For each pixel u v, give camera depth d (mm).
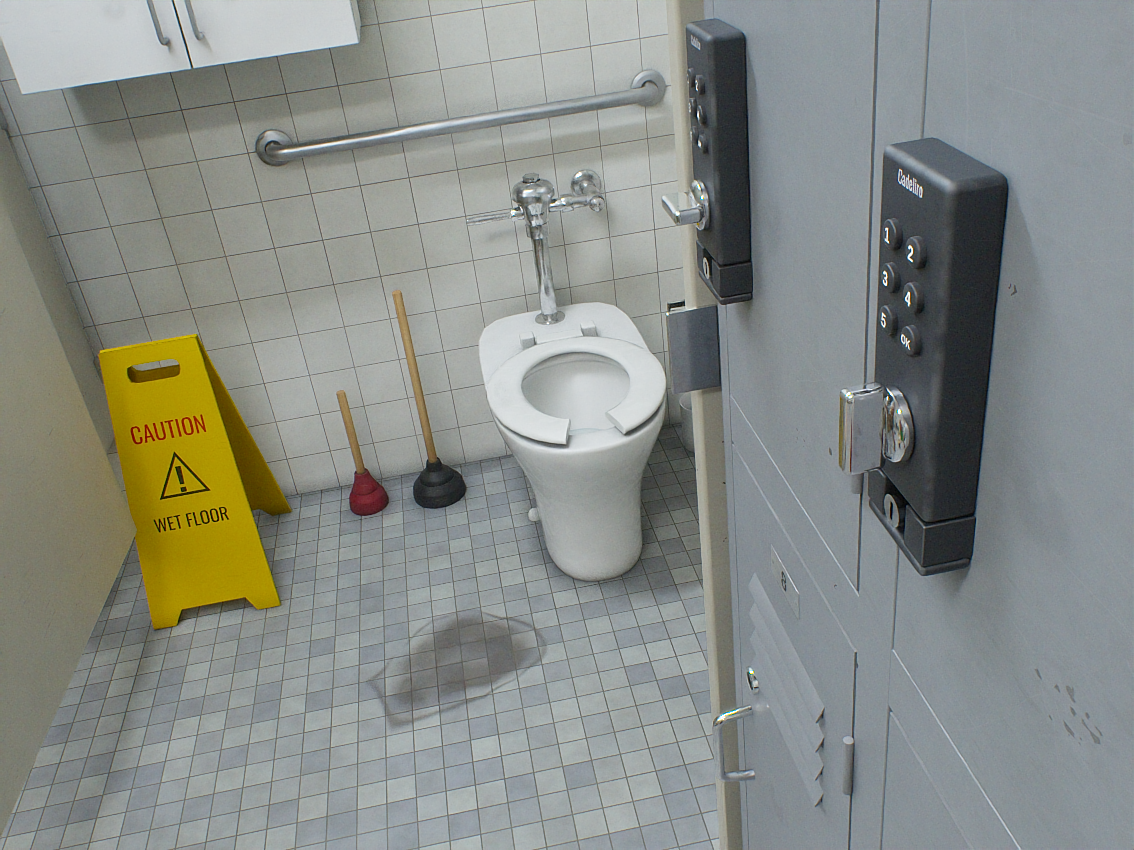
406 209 2389
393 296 2352
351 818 1801
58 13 1840
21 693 1582
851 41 484
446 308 2524
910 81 433
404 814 1795
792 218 611
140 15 1863
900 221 411
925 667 534
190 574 2283
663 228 2513
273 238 2372
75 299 2368
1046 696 414
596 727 1913
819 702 740
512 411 2053
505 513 2529
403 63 2232
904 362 432
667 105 2368
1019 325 383
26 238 2163
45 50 1866
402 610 2262
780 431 716
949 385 409
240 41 1910
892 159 409
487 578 2322
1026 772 444
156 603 2288
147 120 2205
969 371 408
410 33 2204
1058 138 339
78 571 1825
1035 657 417
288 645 2208
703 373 917
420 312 2518
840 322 564
